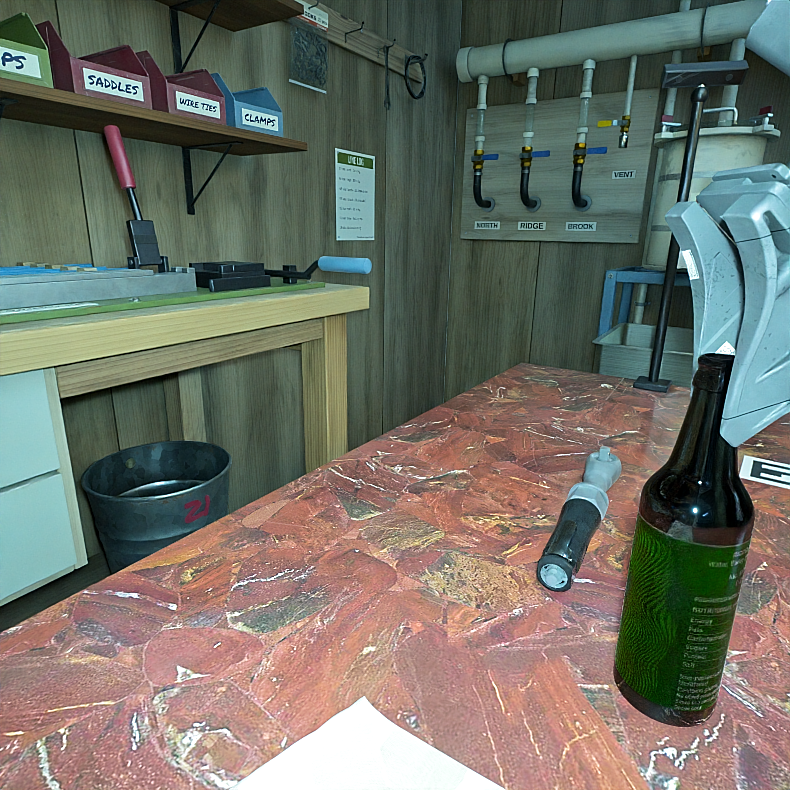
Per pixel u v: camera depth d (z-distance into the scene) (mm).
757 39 269
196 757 298
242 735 312
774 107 1909
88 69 942
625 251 2280
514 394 980
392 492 604
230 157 1512
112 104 978
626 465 687
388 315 2336
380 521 544
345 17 1773
